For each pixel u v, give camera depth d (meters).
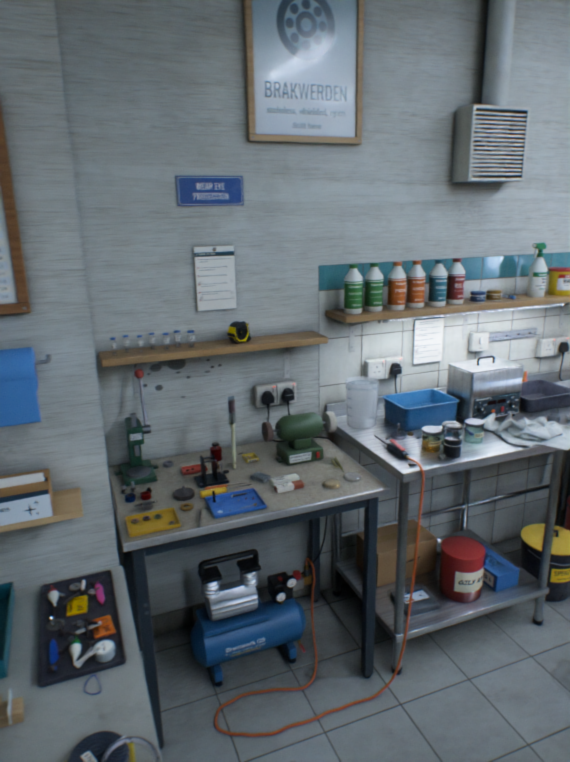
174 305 2.078
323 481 1.982
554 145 2.514
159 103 1.889
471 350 2.605
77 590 1.421
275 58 1.976
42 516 1.337
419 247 2.394
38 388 1.388
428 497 2.766
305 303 2.267
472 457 2.008
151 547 1.694
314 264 2.239
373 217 2.281
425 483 2.737
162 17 1.829
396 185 2.282
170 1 1.826
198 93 1.926
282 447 2.153
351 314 2.197
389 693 2.091
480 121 2.230
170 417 2.181
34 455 1.425
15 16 1.184
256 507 1.793
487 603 2.288
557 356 2.844
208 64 1.914
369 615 2.077
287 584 2.167
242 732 1.935
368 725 1.961
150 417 2.152
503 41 2.179
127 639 1.257
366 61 2.110
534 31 2.335
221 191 2.032
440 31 2.186
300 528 2.535
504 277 2.599
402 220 2.332
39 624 1.308
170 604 2.389
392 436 2.186
